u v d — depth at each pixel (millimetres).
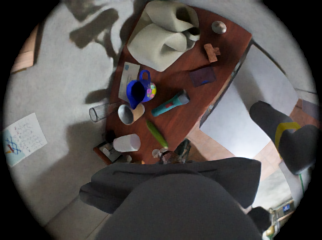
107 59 398
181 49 290
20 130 120
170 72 387
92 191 68
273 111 169
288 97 183
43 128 249
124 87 513
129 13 267
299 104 412
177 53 307
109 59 409
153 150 581
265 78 226
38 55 97
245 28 177
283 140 103
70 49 202
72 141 480
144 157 679
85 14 136
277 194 842
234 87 310
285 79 167
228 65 278
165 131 515
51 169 350
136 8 261
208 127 423
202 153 1367
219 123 394
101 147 871
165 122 494
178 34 238
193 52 313
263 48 196
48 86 204
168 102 406
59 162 414
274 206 903
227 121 374
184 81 379
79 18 132
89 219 651
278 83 197
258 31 136
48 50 123
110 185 70
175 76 385
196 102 393
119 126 665
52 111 273
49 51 129
